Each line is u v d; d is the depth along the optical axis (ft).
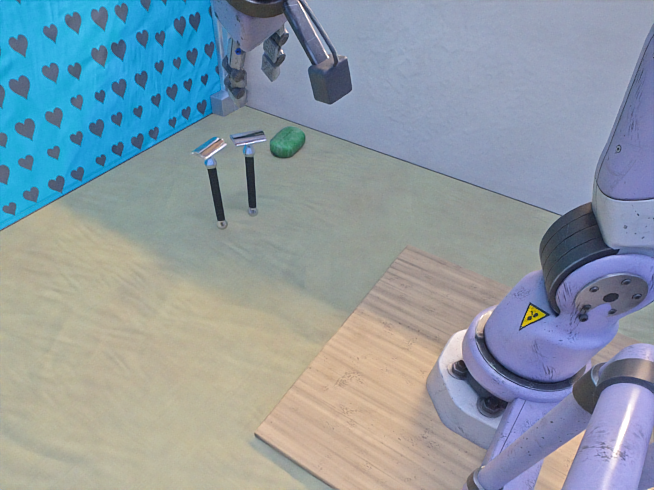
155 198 2.360
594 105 2.120
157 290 1.927
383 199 2.390
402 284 1.928
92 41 2.105
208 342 1.750
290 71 2.957
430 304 1.855
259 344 1.748
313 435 1.468
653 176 0.746
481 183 2.718
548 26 2.018
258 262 2.053
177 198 2.364
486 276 2.019
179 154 2.649
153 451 1.458
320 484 1.398
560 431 0.697
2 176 2.060
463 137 2.589
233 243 2.136
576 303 0.978
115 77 2.292
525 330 1.128
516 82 2.242
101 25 2.104
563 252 0.973
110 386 1.614
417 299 1.872
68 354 1.702
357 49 2.596
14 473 1.404
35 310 1.842
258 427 1.484
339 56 0.944
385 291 1.899
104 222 2.223
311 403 1.545
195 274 1.995
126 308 1.858
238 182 2.470
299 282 1.974
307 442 1.451
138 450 1.460
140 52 2.341
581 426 0.665
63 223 2.212
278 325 1.812
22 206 2.210
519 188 2.603
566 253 0.965
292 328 1.804
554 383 1.224
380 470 1.395
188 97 2.764
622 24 1.872
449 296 1.887
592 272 0.914
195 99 2.820
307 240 2.160
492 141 2.509
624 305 0.953
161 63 2.482
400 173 2.557
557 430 0.700
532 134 2.364
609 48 1.948
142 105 2.511
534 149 2.409
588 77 2.060
